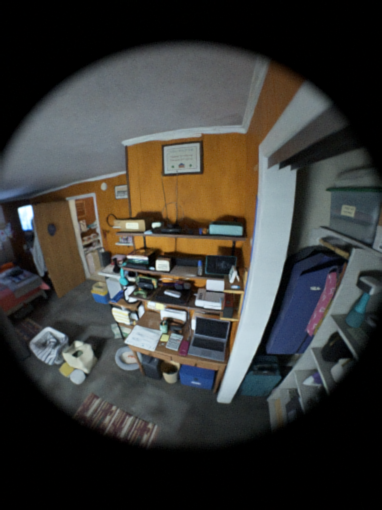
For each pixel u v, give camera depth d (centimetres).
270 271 59.6
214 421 94.7
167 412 104.2
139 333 123.0
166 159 100.6
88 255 360.3
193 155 95.4
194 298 119.6
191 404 112.2
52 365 131.4
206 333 118.6
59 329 190.7
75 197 272.0
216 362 96.7
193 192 105.9
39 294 238.3
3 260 262.3
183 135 93.6
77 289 304.6
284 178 47.0
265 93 35.4
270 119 35.8
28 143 63.5
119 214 258.5
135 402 111.5
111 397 112.7
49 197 295.7
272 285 61.3
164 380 138.1
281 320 93.6
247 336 74.1
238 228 86.1
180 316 135.2
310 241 93.0
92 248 382.9
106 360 155.9
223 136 87.9
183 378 127.9
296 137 24.0
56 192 284.1
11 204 273.5
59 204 258.9
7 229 268.4
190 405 111.2
